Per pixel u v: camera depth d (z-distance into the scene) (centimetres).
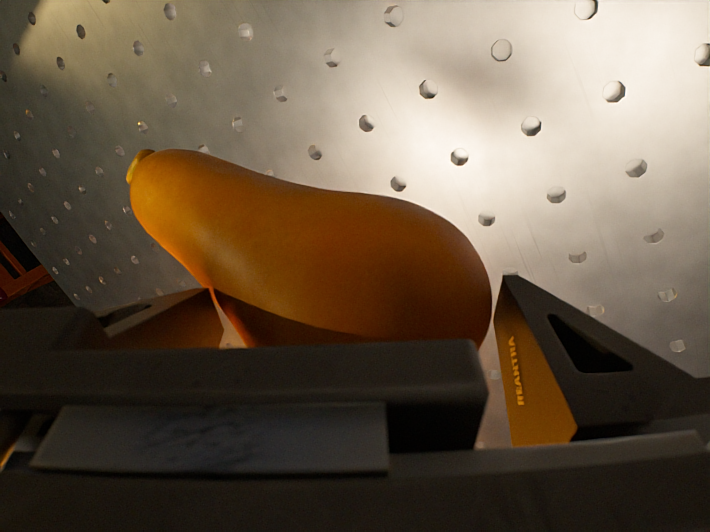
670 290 27.5
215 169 10.9
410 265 8.2
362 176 30.4
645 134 22.2
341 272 8.2
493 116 24.8
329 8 24.6
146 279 47.9
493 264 30.5
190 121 33.1
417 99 25.9
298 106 29.1
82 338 5.5
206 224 10.0
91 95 35.4
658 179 23.2
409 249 8.4
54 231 50.1
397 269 8.2
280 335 8.6
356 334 8.0
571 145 24.1
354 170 30.3
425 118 26.4
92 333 5.7
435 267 8.4
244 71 29.0
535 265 29.3
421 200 29.7
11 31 34.5
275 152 31.9
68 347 5.2
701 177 22.2
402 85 25.8
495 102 24.3
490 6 21.6
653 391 6.9
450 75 24.4
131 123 35.5
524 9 21.1
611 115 22.4
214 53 29.0
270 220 9.4
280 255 8.9
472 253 9.5
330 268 8.3
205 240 10.0
